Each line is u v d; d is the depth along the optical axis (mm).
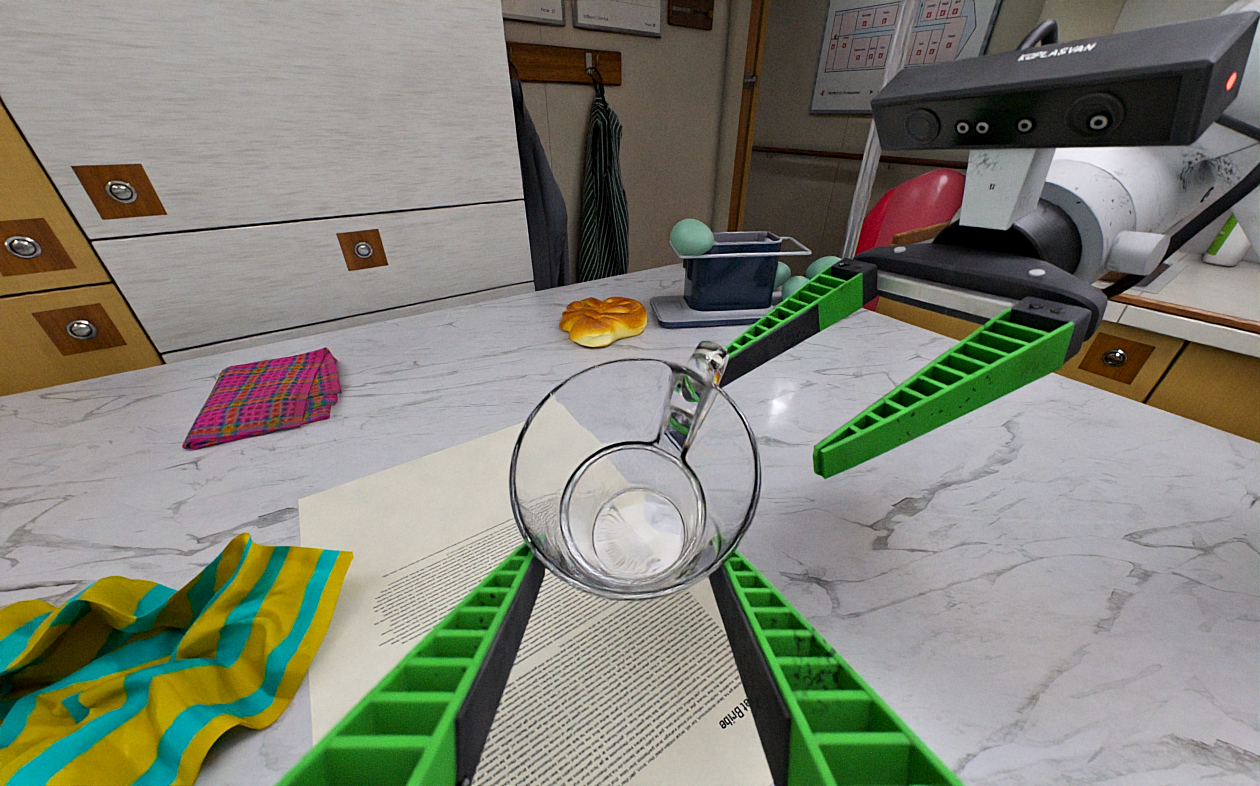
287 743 275
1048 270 202
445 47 779
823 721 83
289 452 507
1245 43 144
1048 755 274
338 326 863
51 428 540
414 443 523
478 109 848
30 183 584
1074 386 652
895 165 2360
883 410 177
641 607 353
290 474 477
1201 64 142
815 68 2532
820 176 2701
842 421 571
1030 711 294
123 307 682
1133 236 212
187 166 659
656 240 1905
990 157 211
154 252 676
